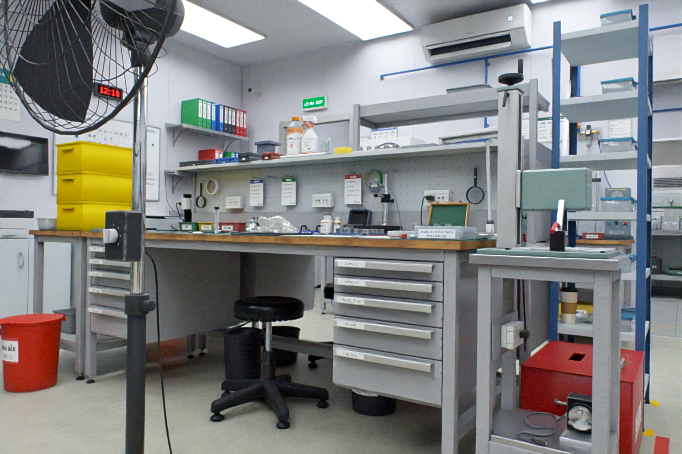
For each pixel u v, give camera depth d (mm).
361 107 2726
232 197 3104
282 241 1980
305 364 3173
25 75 1233
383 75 5441
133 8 1084
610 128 4316
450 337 1625
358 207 2663
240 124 6233
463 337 1799
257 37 5551
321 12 4885
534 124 2225
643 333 2177
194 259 2759
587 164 2433
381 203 2589
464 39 4794
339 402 2487
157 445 1967
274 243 2028
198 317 2785
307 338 3926
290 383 2403
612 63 4318
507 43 4646
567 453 1437
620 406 1708
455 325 1620
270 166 2966
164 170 5675
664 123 7173
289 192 2875
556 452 1452
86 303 2739
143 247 1365
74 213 2851
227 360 2801
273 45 5884
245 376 2784
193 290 2755
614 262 1358
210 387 2690
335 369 1865
